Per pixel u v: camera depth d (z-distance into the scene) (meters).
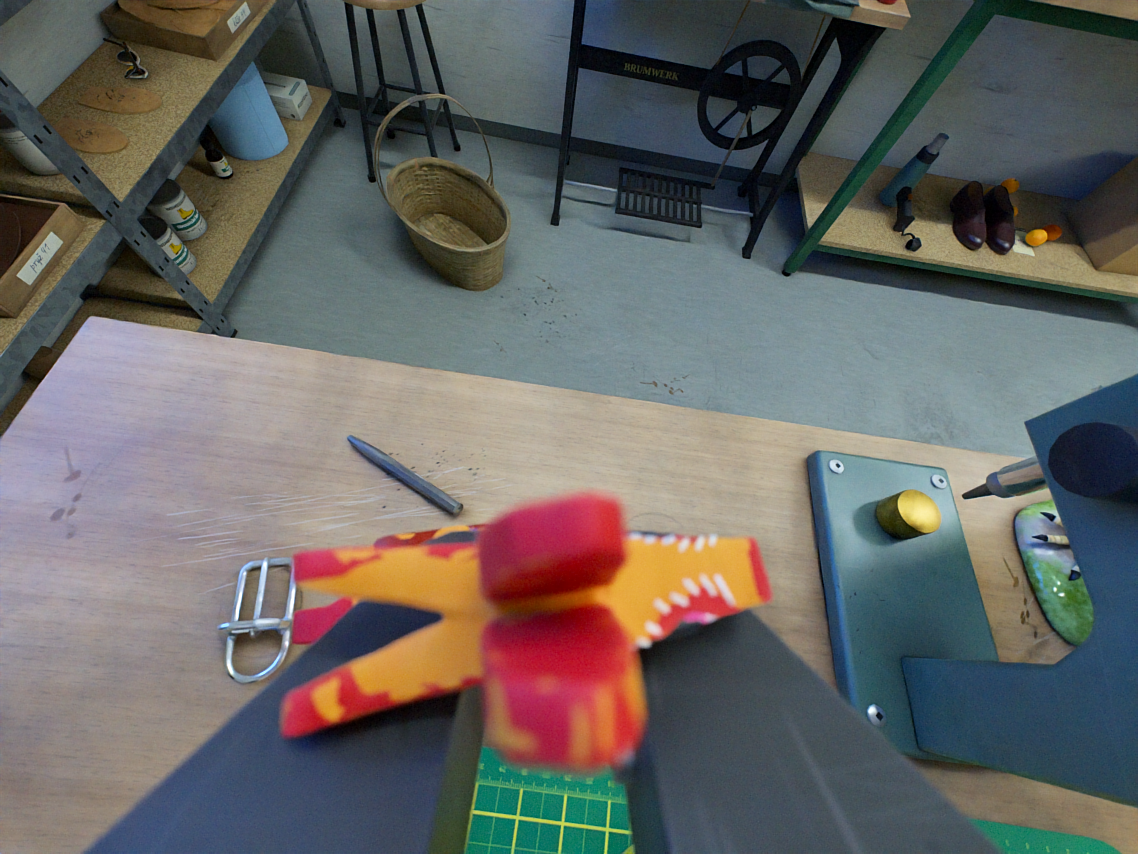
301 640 0.117
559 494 0.340
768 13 1.452
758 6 1.439
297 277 1.476
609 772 0.269
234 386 0.345
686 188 1.894
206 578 0.289
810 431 0.390
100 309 1.215
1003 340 1.734
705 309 1.626
